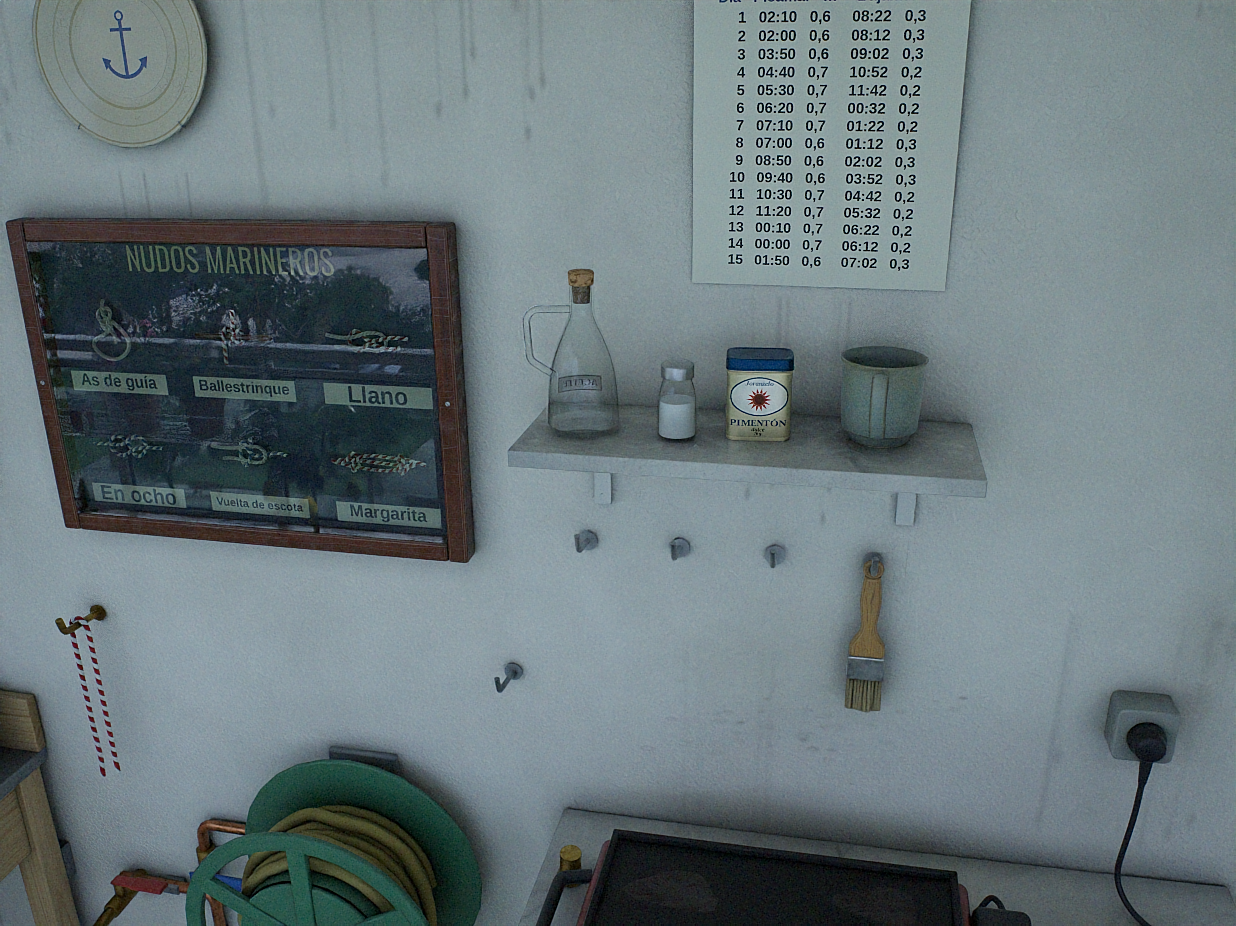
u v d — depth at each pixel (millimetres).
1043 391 1130
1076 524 1171
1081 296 1089
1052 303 1097
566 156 1149
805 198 1107
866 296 1134
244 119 1209
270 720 1506
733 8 1052
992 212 1079
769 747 1351
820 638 1284
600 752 1407
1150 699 1208
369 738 1479
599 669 1363
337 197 1218
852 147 1078
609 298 1193
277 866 1352
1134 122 1023
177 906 1681
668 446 1099
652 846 1264
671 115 1112
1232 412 1096
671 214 1147
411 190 1197
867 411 1067
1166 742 1181
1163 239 1054
